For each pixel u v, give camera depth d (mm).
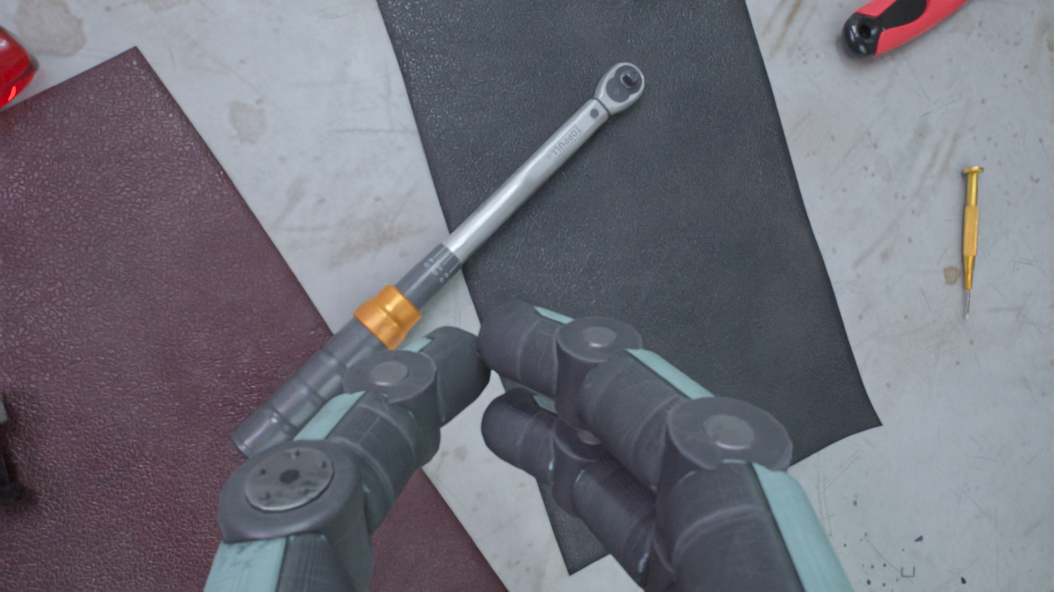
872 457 408
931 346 425
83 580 290
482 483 341
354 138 333
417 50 344
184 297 307
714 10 394
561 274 358
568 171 363
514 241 352
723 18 396
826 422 399
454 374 166
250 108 321
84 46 303
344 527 118
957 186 438
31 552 286
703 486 105
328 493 118
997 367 439
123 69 306
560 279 358
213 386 308
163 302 305
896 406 415
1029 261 452
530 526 347
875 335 414
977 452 430
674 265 377
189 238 309
